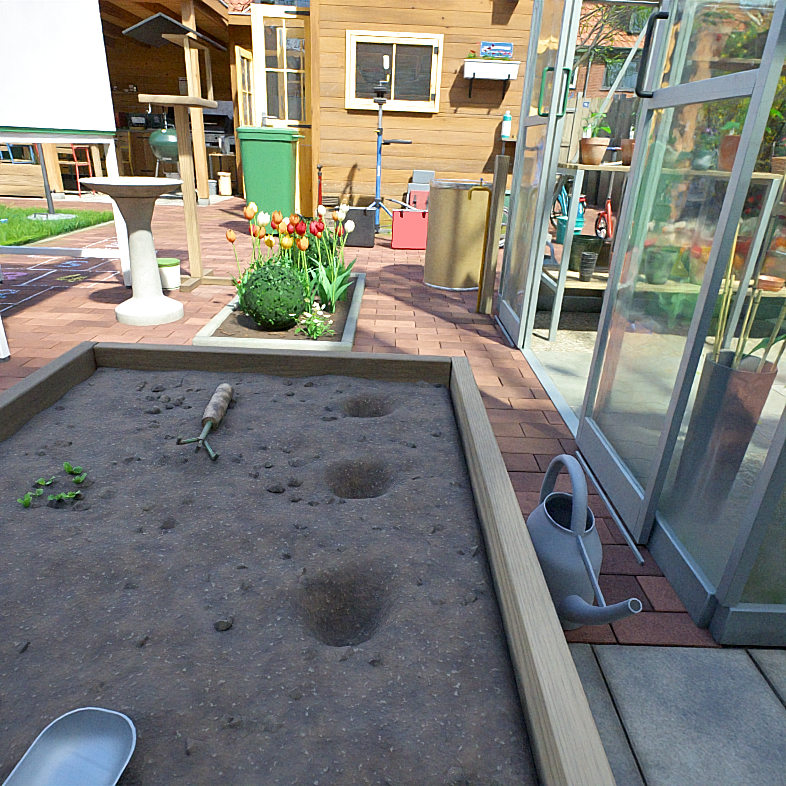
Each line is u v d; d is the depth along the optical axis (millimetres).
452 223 3449
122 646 517
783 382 2350
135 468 798
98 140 2871
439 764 430
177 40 2905
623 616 828
